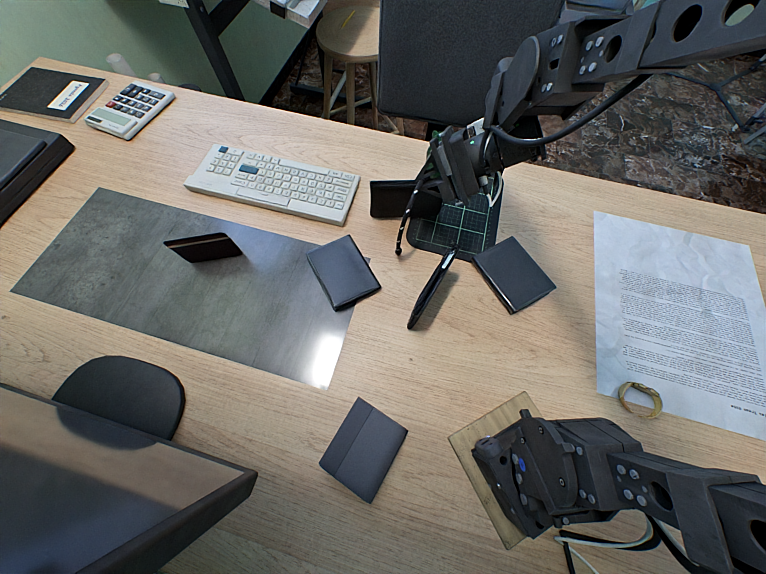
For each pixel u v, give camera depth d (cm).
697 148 168.3
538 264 53.5
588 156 164.6
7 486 17.0
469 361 46.3
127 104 66.4
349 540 37.2
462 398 44.1
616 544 32.0
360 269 50.5
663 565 36.7
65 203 57.3
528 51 27.0
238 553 36.5
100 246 53.3
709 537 15.4
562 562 36.7
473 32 69.9
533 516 30.6
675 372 46.1
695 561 16.0
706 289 51.9
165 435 40.5
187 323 47.9
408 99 86.9
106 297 49.4
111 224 55.3
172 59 111.9
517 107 29.6
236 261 52.5
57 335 47.0
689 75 195.2
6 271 51.3
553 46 25.2
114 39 92.0
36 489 17.5
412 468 40.4
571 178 61.8
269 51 165.6
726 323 49.5
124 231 54.7
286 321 48.3
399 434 40.4
